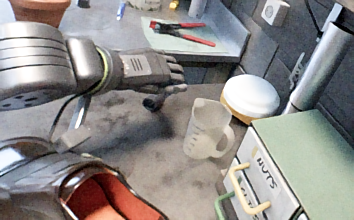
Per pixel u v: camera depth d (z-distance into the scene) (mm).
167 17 952
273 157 305
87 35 654
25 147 311
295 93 494
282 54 783
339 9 612
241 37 924
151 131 455
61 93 240
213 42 937
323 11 669
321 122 420
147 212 289
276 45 806
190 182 405
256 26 898
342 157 363
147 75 345
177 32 857
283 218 278
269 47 833
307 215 258
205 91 622
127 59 328
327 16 657
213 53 866
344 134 568
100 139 401
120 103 479
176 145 453
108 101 471
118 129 430
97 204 313
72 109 425
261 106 556
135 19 834
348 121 588
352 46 594
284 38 780
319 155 345
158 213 269
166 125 481
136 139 428
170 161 421
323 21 666
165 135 461
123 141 415
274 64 772
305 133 374
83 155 309
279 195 286
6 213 251
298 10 741
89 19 719
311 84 470
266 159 307
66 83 228
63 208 235
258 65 874
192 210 369
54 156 305
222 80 979
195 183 407
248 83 596
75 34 637
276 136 340
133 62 333
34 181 252
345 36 430
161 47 755
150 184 375
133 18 834
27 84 202
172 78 386
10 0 521
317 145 362
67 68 235
